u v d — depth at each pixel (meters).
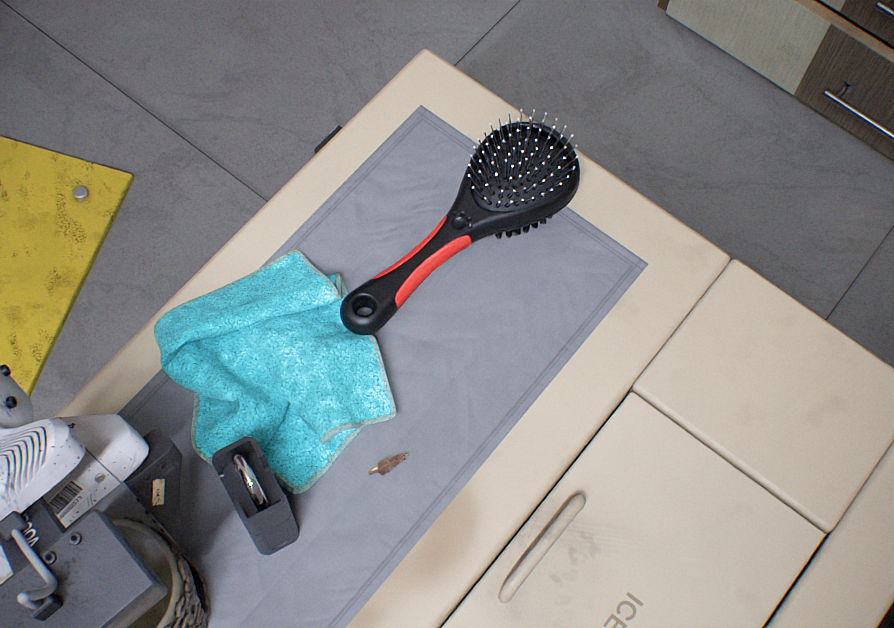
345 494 0.797
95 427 0.631
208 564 0.776
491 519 0.794
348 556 0.780
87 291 1.465
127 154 1.545
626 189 0.899
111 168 1.523
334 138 0.912
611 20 1.651
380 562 0.779
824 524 0.798
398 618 0.766
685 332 0.852
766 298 0.865
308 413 0.798
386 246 0.873
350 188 0.892
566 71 1.614
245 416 0.779
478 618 0.768
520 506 0.798
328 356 0.799
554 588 0.777
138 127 1.563
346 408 0.792
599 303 0.859
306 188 0.893
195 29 1.629
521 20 1.647
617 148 1.566
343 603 0.768
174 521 0.687
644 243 0.881
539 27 1.643
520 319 0.852
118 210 1.512
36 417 1.397
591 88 1.604
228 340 0.827
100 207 1.499
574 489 0.804
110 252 1.487
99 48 1.613
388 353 0.839
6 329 1.428
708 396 0.833
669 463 0.813
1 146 1.532
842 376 0.841
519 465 0.809
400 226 0.880
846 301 1.484
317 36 1.628
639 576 0.781
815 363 0.845
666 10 1.625
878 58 1.425
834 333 0.855
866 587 0.780
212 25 1.632
